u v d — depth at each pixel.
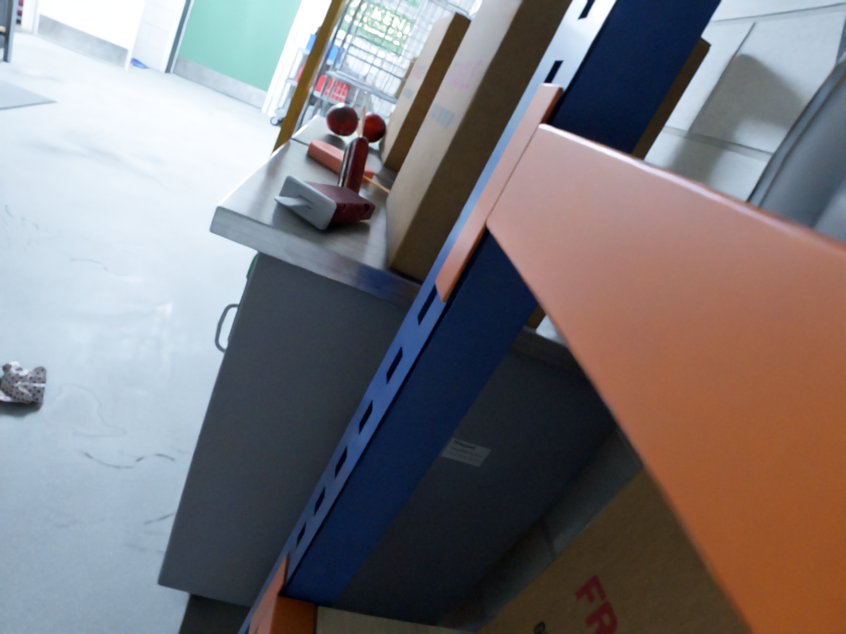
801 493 0.067
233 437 0.585
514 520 0.697
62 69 3.457
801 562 0.063
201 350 1.469
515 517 0.694
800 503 0.066
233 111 4.764
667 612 0.225
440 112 0.550
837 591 0.058
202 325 1.578
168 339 1.438
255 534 0.676
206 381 1.365
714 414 0.087
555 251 0.170
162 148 2.878
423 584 0.763
